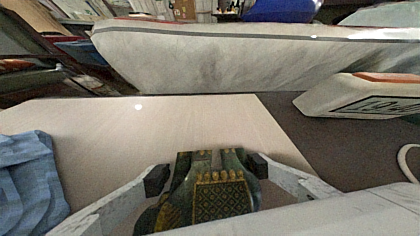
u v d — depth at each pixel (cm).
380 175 7.7
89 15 216.7
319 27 12.7
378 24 47.4
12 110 12.5
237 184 5.1
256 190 5.0
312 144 9.8
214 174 5.4
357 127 11.7
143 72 13.5
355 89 8.0
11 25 55.0
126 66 12.6
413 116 12.1
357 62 15.6
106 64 90.8
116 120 11.5
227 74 15.8
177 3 179.9
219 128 10.8
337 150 9.3
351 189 7.0
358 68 16.8
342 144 9.8
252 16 25.1
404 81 7.5
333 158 8.7
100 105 13.7
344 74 9.2
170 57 12.2
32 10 89.6
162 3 187.0
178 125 11.1
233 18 153.7
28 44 60.7
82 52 80.5
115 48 10.7
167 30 10.5
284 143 9.5
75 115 12.0
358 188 7.0
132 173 7.3
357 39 13.0
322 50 13.4
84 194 6.3
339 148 9.5
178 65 13.3
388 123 12.3
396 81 7.6
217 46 11.8
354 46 13.4
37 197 5.4
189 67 13.9
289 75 17.1
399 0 101.6
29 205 5.2
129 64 12.3
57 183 6.4
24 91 60.9
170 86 17.0
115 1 257.8
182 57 12.4
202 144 9.3
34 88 64.0
